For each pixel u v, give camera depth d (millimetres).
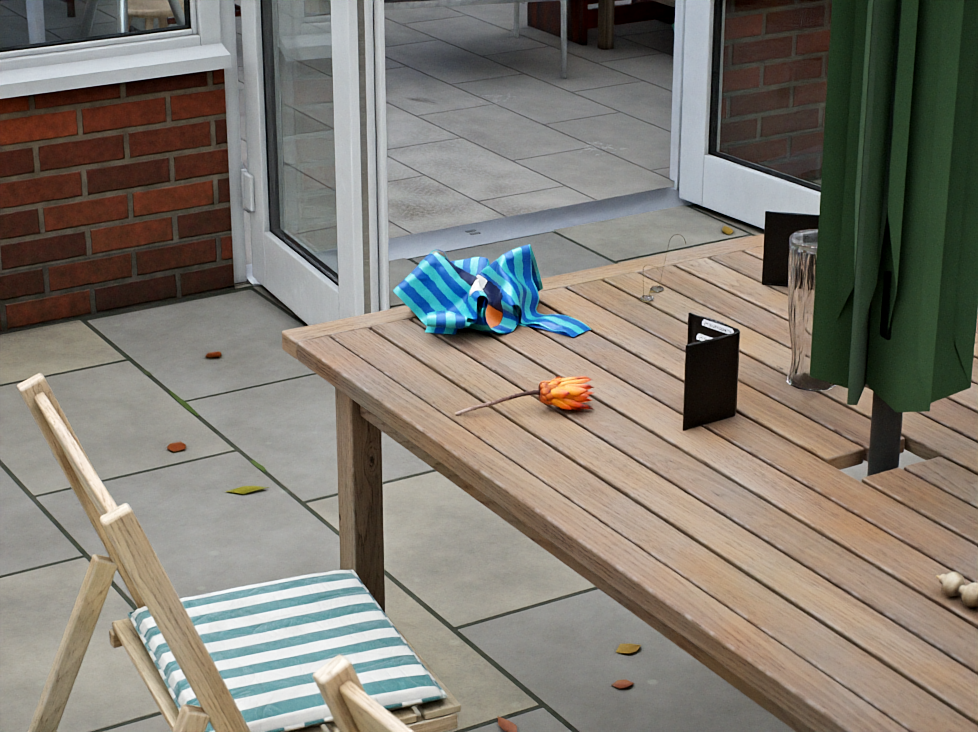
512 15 8334
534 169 6387
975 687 2128
